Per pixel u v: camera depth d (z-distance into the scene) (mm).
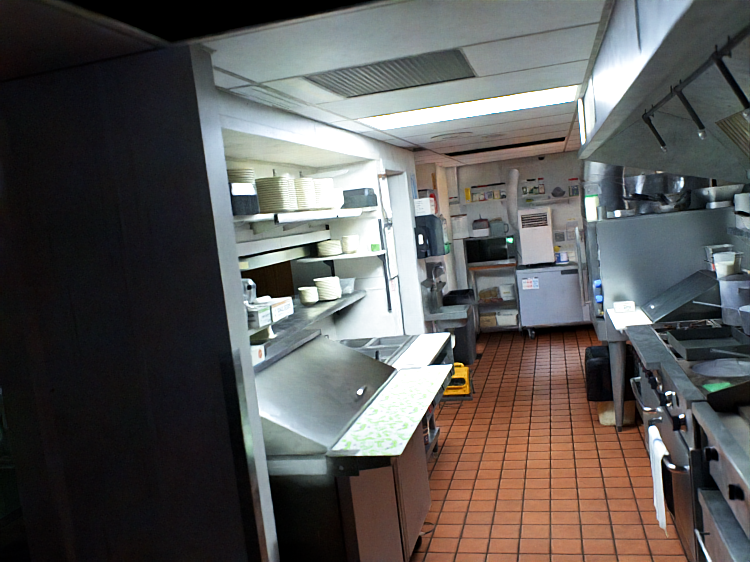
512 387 6248
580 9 1994
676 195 4509
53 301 2085
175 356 2000
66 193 2028
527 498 3888
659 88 2196
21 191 2067
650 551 3167
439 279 7721
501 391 6160
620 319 4234
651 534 3318
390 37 2048
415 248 5698
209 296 1949
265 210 3177
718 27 1352
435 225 5795
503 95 3446
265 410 2442
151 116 1928
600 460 4311
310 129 3444
